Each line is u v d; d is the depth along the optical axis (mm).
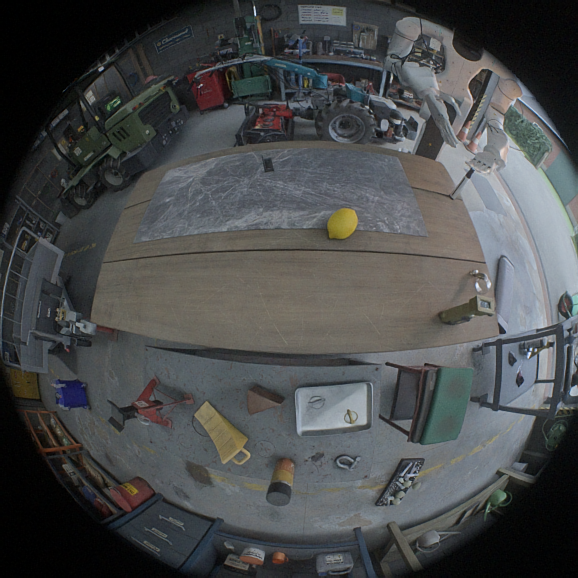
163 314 369
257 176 463
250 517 713
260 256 393
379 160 469
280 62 836
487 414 814
